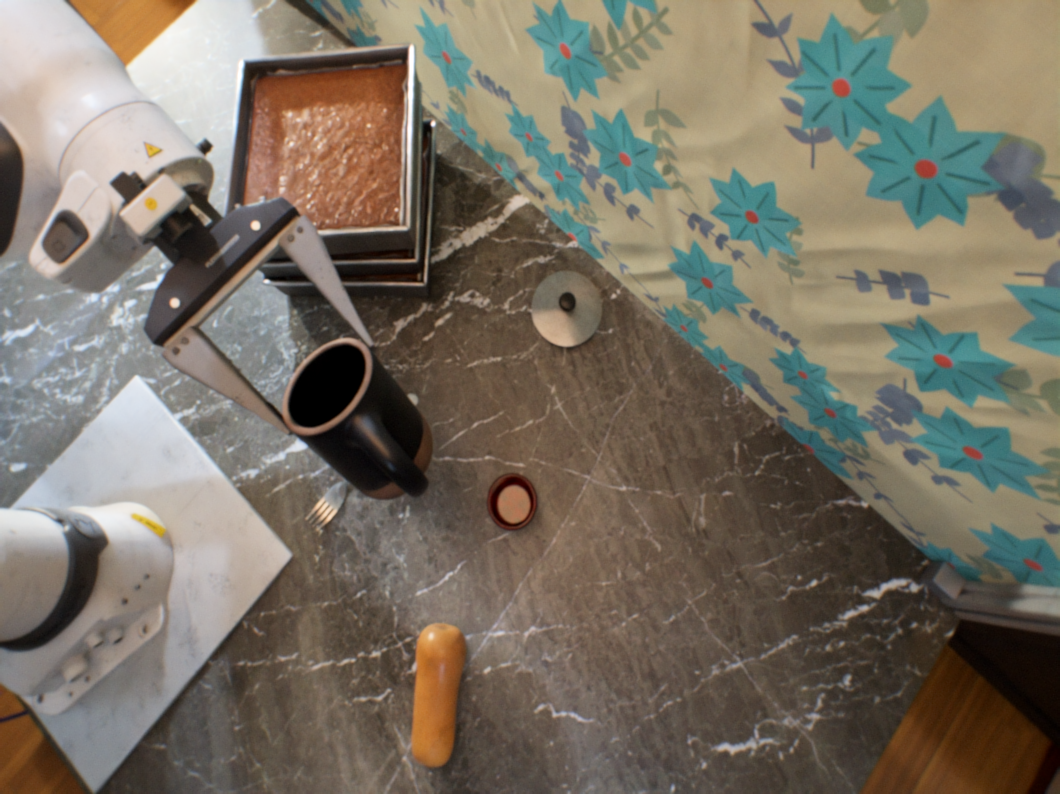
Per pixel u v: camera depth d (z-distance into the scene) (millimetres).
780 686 669
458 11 605
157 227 369
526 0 512
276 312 782
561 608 692
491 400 750
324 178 651
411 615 693
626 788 649
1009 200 328
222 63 873
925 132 335
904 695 665
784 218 469
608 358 760
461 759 658
